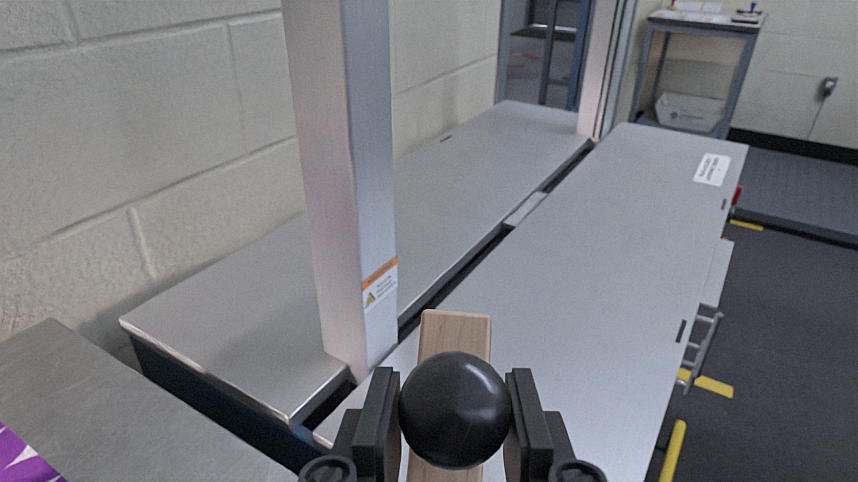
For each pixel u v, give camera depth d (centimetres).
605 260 78.2
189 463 48.2
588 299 70.1
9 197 58.8
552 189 105.1
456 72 135.1
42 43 57.3
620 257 78.9
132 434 50.7
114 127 66.3
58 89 59.8
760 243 239.4
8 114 56.5
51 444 49.6
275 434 56.0
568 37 635.0
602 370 59.2
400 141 122.2
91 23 60.8
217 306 67.3
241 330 63.5
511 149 114.5
